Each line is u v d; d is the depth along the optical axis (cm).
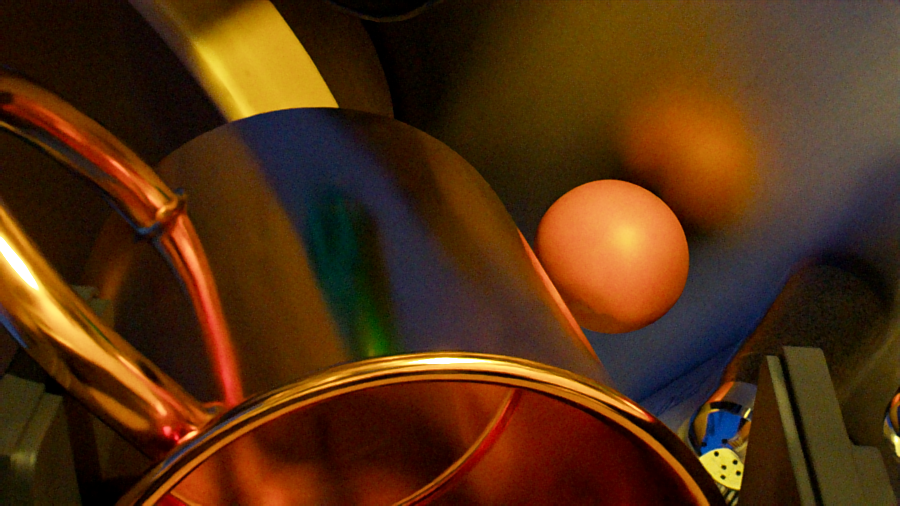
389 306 20.8
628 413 19.7
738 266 57.0
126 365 18.1
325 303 20.9
